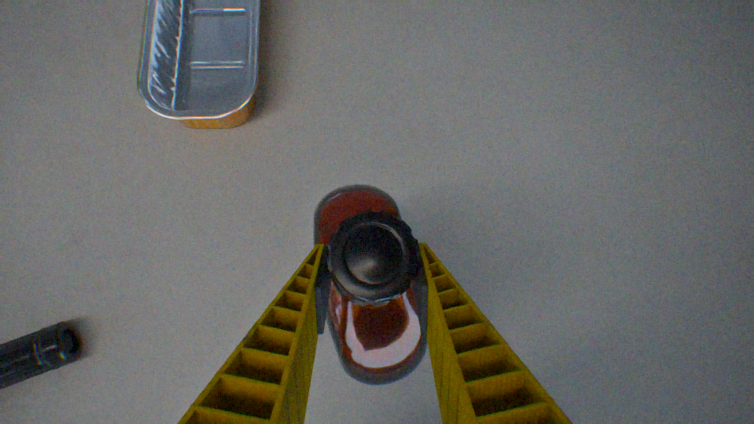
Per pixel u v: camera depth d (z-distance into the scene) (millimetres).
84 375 326
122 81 397
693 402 338
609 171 392
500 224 373
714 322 357
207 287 348
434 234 368
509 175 387
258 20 369
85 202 363
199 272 351
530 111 406
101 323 337
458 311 124
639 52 430
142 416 319
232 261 354
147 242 356
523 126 401
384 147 389
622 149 399
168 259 353
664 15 445
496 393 97
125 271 349
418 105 403
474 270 361
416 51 420
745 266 372
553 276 362
